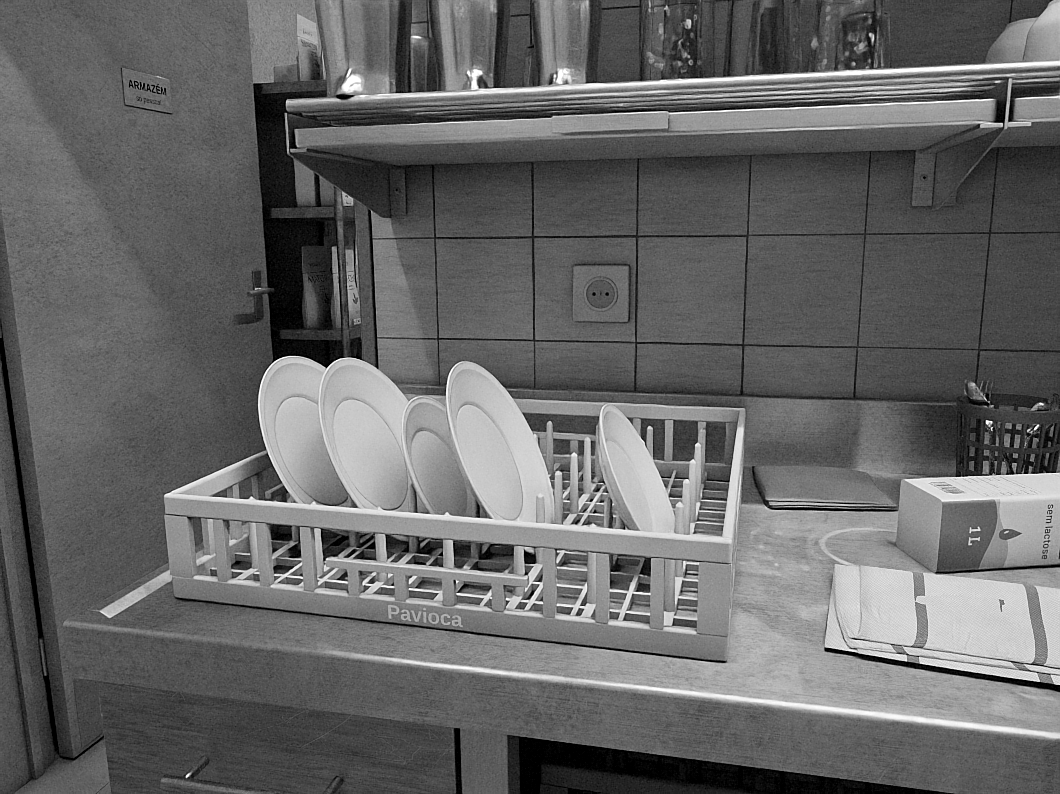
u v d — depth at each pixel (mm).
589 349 1231
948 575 811
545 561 673
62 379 1902
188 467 2333
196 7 2283
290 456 867
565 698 621
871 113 825
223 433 2478
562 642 683
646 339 1209
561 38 904
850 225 1116
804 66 1092
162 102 2168
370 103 942
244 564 857
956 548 809
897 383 1141
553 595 677
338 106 952
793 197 1126
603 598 666
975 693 605
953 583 738
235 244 2494
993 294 1092
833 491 1041
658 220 1173
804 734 584
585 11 900
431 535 695
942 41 1050
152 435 2190
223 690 693
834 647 665
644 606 751
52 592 1901
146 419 2166
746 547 888
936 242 1096
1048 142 991
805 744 585
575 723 623
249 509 736
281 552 854
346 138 955
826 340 1152
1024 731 550
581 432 1242
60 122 1866
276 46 3030
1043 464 993
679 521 773
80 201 1929
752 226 1145
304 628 716
